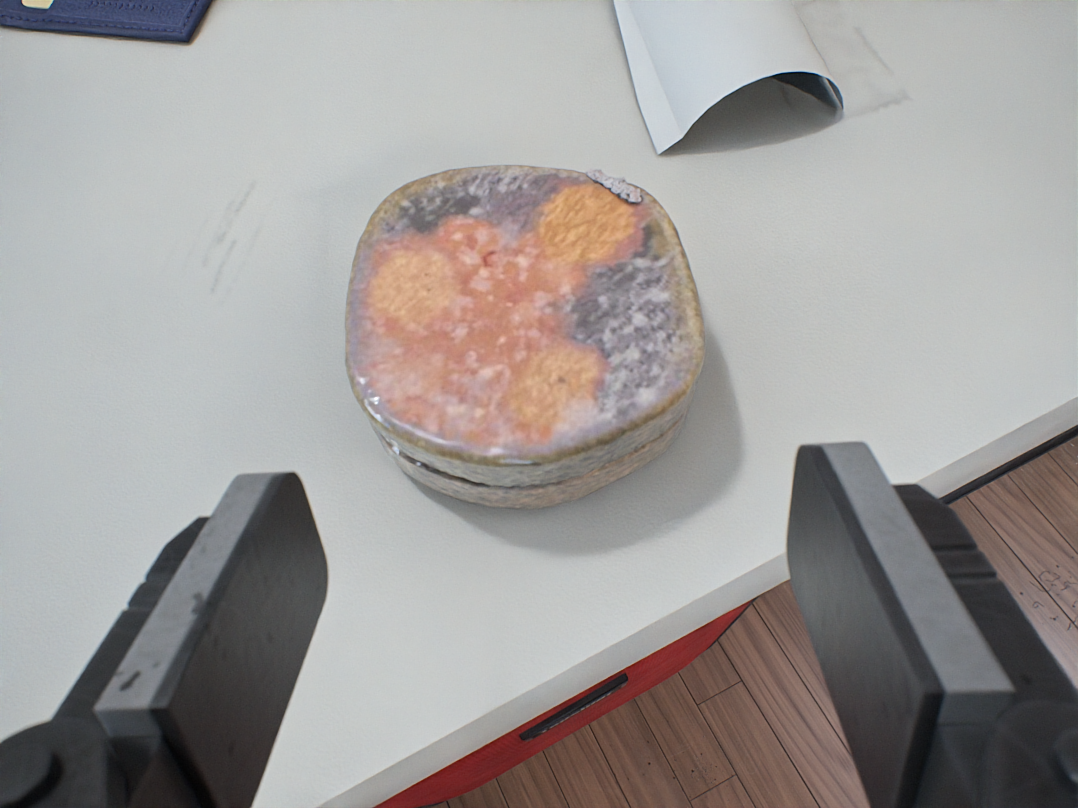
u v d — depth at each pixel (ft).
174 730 0.225
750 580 0.540
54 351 0.669
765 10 0.671
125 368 0.654
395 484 0.584
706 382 0.594
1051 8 0.720
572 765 2.691
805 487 0.296
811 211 0.652
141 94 0.796
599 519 0.556
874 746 0.238
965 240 0.624
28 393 0.653
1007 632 0.226
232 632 0.261
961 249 0.621
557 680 0.520
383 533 0.568
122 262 0.704
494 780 2.696
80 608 0.567
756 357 0.599
